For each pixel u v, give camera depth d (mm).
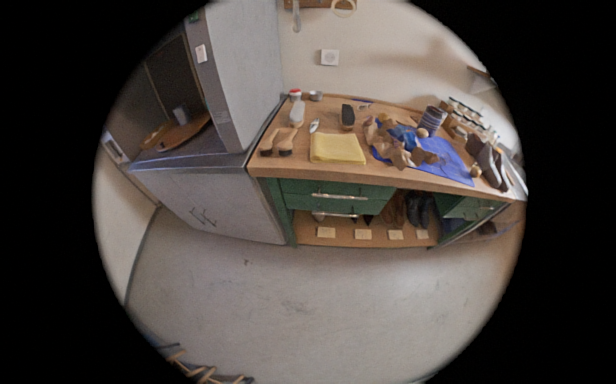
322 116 550
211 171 409
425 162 396
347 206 552
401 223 997
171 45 301
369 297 882
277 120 537
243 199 567
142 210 1046
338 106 621
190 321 701
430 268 947
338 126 502
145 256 951
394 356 578
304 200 546
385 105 677
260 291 921
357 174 370
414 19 267
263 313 827
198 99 598
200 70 204
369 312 816
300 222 1075
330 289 936
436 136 513
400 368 501
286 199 553
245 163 398
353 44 462
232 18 167
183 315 717
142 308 624
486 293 649
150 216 1163
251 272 1001
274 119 544
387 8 267
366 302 862
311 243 983
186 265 978
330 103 643
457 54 309
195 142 482
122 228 756
